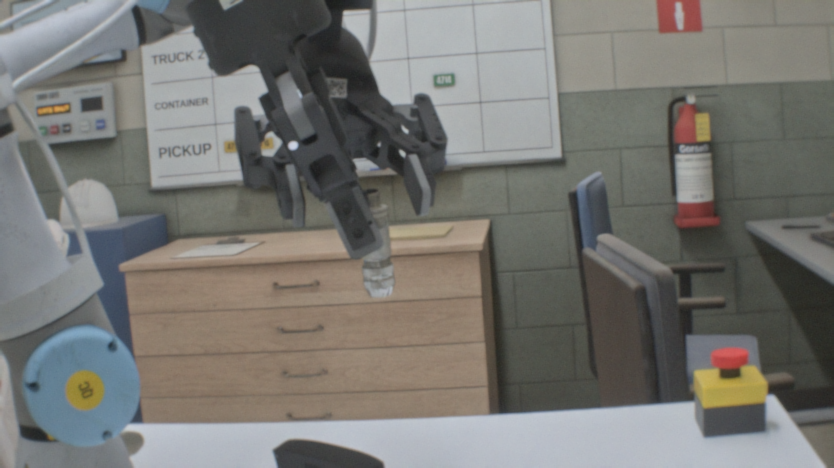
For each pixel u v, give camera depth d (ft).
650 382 4.686
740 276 12.226
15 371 2.495
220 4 1.878
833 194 11.980
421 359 10.701
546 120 12.212
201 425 4.060
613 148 12.215
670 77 12.041
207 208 12.823
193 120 12.661
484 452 3.515
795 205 12.050
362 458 2.909
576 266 12.427
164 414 11.083
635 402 4.988
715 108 12.024
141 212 12.923
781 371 12.303
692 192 11.711
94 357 2.470
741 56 11.914
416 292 10.624
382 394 10.789
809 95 11.874
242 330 10.869
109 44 2.851
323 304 10.741
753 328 12.281
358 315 10.716
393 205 12.573
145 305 10.955
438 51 12.250
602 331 5.624
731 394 3.387
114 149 12.866
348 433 3.848
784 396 12.325
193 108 12.643
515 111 12.238
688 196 11.741
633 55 12.058
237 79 12.542
